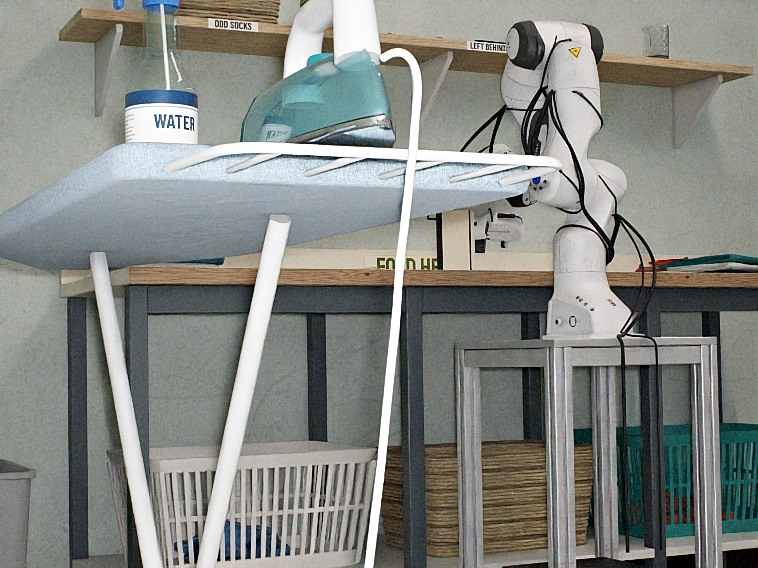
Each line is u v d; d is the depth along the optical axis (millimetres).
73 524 3410
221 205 1291
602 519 3153
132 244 1710
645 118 4276
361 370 3839
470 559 3005
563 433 2692
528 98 3177
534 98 2994
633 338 2762
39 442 3467
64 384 3500
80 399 3433
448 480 3317
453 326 3964
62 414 3494
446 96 3993
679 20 4349
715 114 4388
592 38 3041
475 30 4044
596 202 2947
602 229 2932
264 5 3776
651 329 3446
